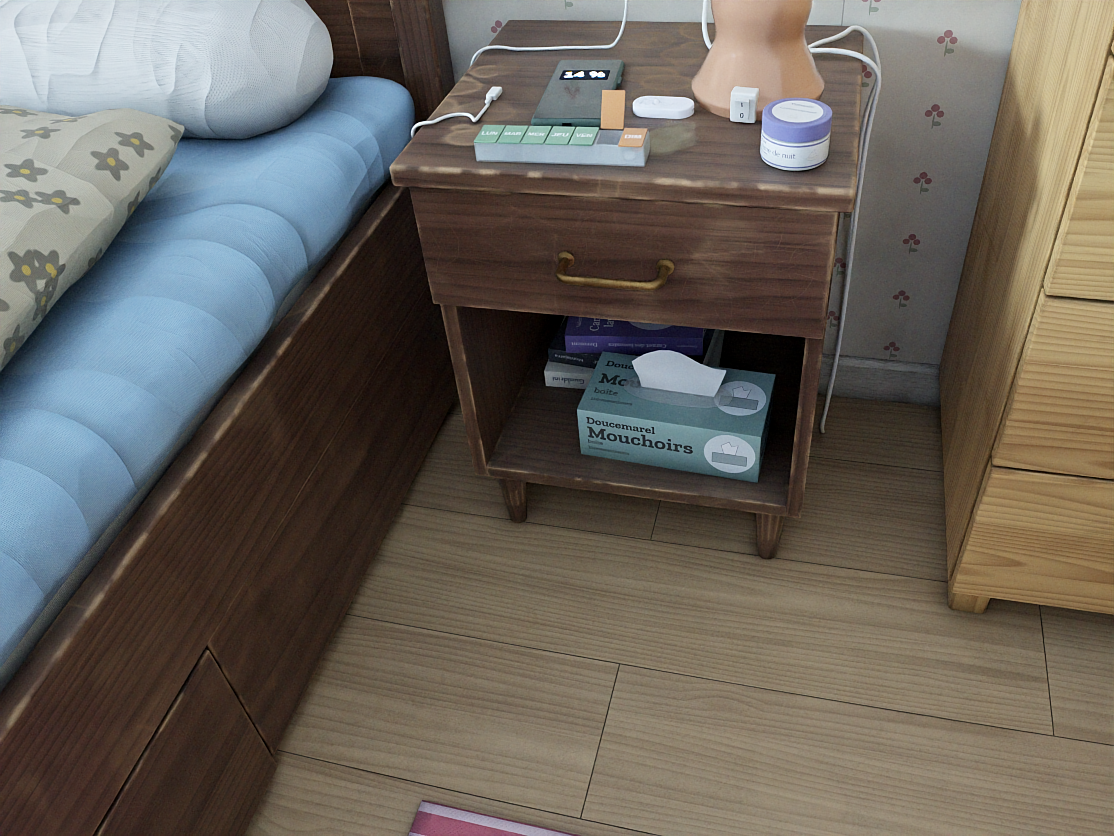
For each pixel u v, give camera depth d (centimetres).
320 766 102.6
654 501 127.7
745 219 82.7
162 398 77.6
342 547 111.4
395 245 115.2
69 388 73.7
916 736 99.4
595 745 102.0
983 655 105.9
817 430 135.1
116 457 72.9
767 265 85.2
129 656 75.2
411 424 127.4
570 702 106.1
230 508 87.1
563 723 104.2
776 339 130.9
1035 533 94.6
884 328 131.4
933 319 128.3
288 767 102.8
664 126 88.7
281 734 101.8
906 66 106.9
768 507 109.0
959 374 114.0
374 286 110.9
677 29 106.9
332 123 107.1
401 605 118.2
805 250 83.2
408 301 120.9
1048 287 76.3
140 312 80.9
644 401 112.3
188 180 100.6
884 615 111.1
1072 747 96.8
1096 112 66.8
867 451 131.2
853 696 103.6
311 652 106.6
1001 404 88.2
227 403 87.2
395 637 114.6
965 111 108.5
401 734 104.8
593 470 115.0
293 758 103.6
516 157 86.4
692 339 120.5
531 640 112.7
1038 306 78.7
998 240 98.3
